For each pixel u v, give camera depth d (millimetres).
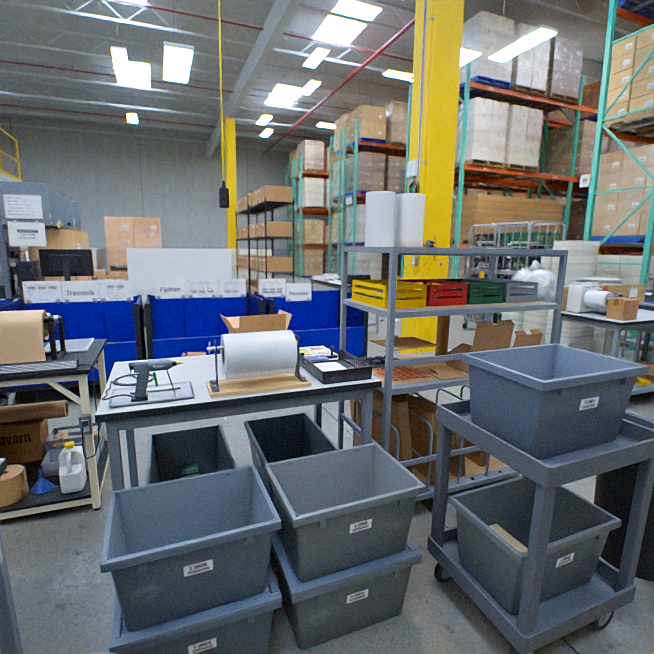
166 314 4836
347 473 1847
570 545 1482
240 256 7817
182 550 1230
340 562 1510
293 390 1764
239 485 1666
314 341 4724
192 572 1283
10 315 2105
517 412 1404
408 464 2223
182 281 4835
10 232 4223
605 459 1322
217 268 5086
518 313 5602
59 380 2144
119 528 1436
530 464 1288
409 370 2407
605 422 1479
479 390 1569
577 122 10684
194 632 1297
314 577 1480
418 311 2060
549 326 5159
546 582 1523
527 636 1352
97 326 4584
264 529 1328
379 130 14727
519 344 2448
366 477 1888
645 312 4227
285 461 1729
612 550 1946
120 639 1227
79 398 2208
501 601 1535
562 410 1363
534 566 1308
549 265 5723
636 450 1381
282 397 1737
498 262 7573
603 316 3920
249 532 1308
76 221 6047
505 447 1382
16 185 4170
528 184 11713
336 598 1517
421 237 2390
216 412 1675
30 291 4283
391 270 1966
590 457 1290
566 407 1367
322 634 1543
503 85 9775
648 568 1847
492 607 1478
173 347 4154
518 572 1438
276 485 1551
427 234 4604
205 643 1345
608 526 1555
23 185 4192
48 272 4594
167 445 2233
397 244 2407
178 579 1271
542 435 1360
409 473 1645
